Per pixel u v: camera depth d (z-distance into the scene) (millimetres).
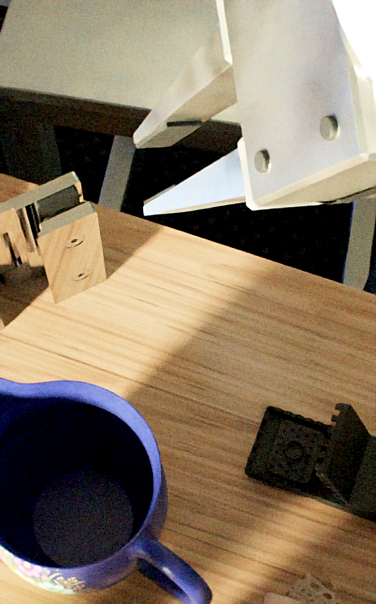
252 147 295
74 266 656
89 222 616
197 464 651
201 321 687
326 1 253
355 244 1594
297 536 635
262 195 293
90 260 660
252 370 674
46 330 684
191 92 358
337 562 629
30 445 616
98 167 1802
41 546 628
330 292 695
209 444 656
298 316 688
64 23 936
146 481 623
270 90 282
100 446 633
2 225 620
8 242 645
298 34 266
